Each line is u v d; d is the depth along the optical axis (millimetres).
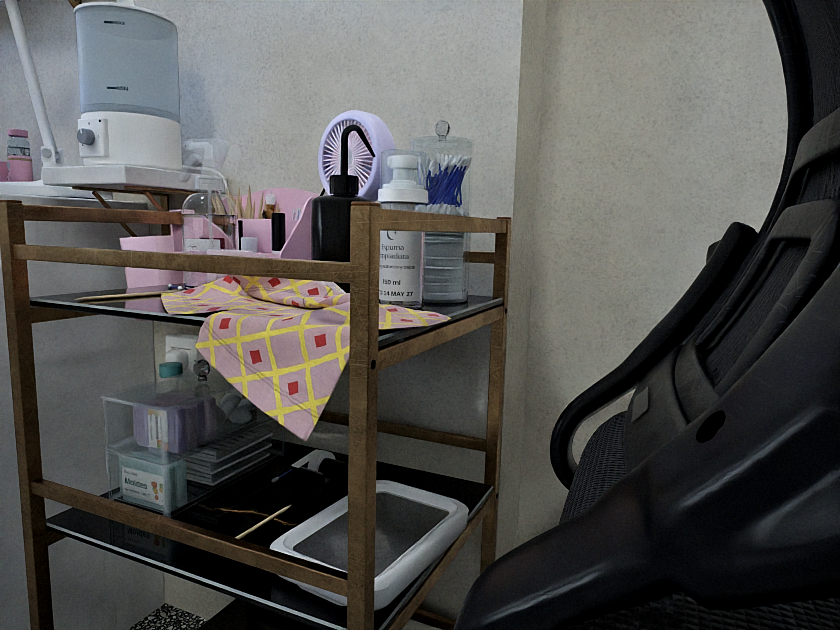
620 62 780
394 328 452
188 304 563
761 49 713
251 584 532
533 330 875
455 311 580
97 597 982
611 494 223
